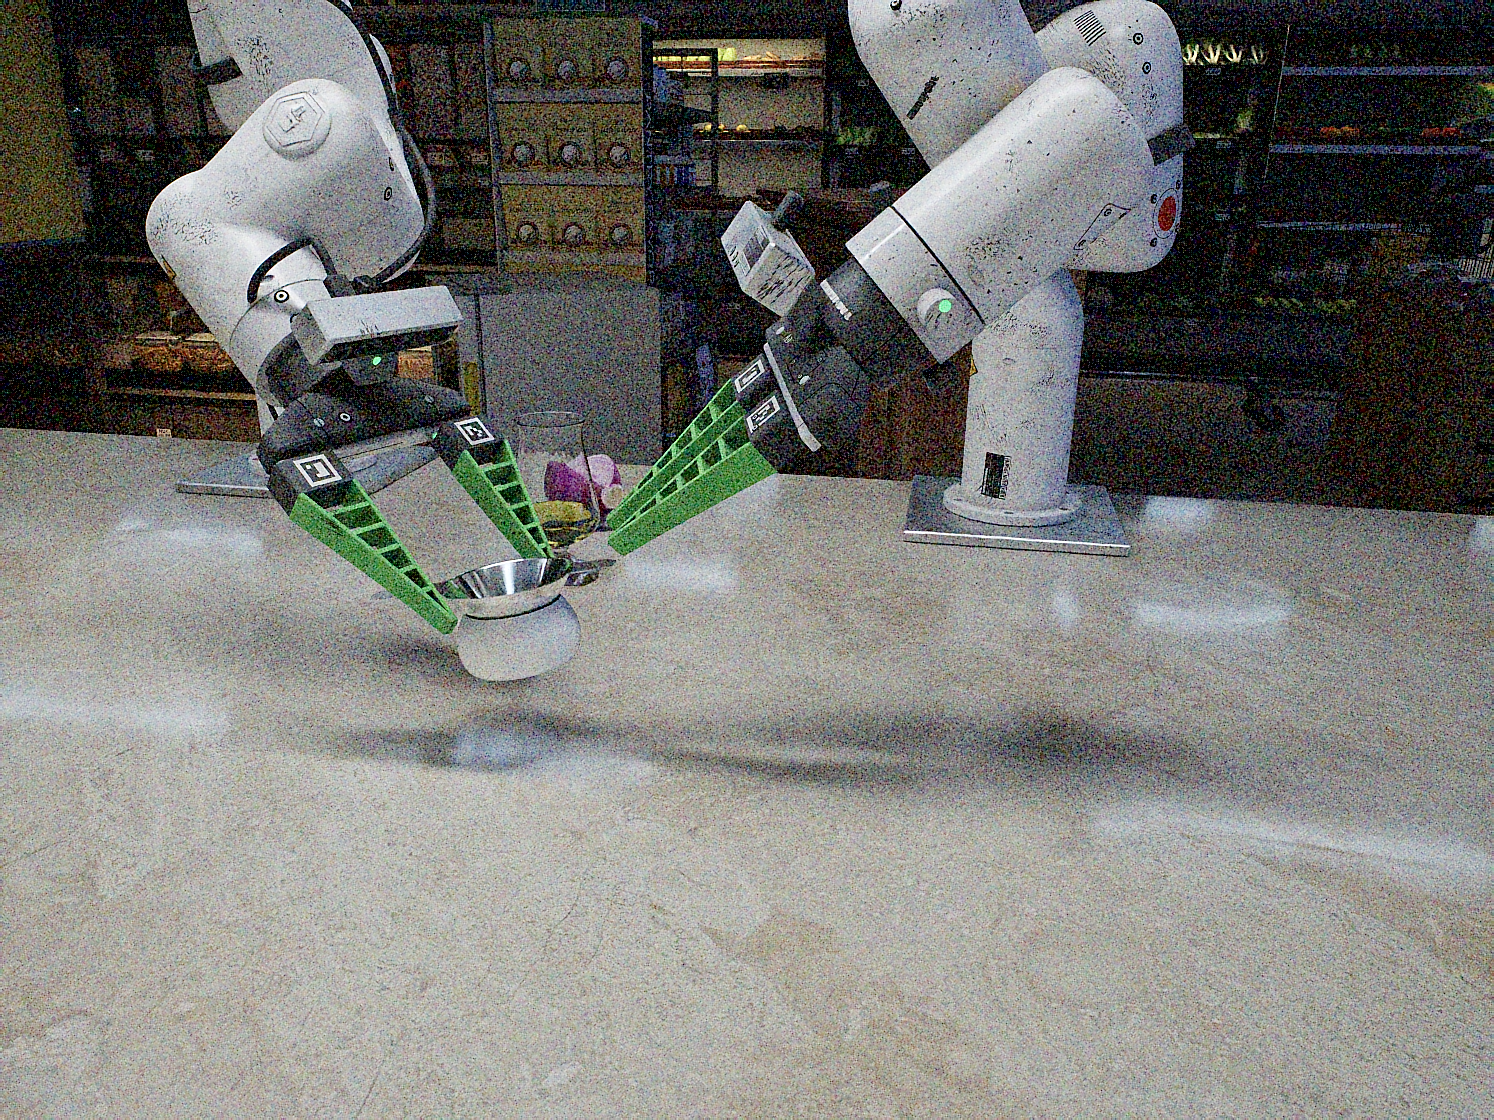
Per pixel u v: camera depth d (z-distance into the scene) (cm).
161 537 96.7
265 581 87.0
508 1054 41.2
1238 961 46.5
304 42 72.3
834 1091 39.8
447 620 57.7
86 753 61.7
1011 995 44.5
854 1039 42.1
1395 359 395.0
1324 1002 44.3
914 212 51.3
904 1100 39.4
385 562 57.4
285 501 57.9
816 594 85.6
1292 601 85.3
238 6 69.5
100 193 402.8
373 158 64.8
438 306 62.1
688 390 414.7
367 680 70.7
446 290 63.0
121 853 52.9
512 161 336.8
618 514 59.8
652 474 60.1
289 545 95.1
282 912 48.9
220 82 95.3
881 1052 41.5
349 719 65.7
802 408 50.8
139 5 401.4
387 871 51.8
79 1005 43.4
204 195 63.3
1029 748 63.3
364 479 110.9
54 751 61.8
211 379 422.2
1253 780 60.3
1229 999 44.4
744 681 71.1
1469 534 101.6
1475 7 557.4
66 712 66.2
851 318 52.4
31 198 335.3
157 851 53.0
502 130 335.6
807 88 693.3
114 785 58.6
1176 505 109.3
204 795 57.7
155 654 74.0
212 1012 43.1
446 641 76.5
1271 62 612.1
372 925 48.1
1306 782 60.2
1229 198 658.9
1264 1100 39.6
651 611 82.0
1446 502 364.2
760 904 49.8
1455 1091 40.1
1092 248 88.4
